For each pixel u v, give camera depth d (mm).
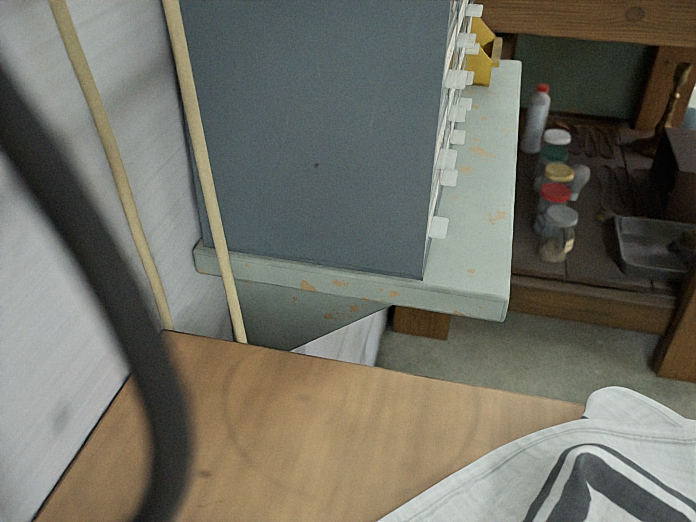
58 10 241
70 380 300
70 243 54
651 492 270
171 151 364
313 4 303
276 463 306
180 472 70
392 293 391
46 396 283
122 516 284
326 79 324
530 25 1129
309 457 309
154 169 348
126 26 301
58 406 293
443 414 331
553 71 2166
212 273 415
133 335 60
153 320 61
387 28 302
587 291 1495
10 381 258
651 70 2021
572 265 1541
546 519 259
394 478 301
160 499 72
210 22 320
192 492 293
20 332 260
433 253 408
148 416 65
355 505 289
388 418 329
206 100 347
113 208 314
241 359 360
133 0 304
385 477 301
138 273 59
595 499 273
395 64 311
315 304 467
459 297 381
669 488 275
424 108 321
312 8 304
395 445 316
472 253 409
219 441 316
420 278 385
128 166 321
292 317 480
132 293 58
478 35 670
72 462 306
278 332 494
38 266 265
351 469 304
